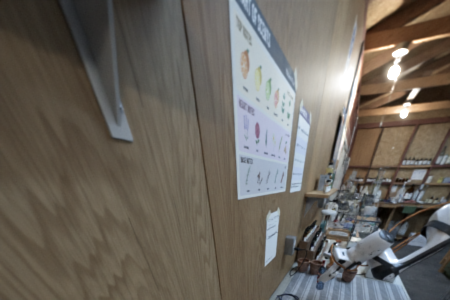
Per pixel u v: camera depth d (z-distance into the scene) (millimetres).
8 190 153
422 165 4153
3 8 138
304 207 1232
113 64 173
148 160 240
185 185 300
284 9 444
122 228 230
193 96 278
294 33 513
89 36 169
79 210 192
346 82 1442
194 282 379
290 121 633
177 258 321
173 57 242
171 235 298
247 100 394
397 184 4513
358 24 1271
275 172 624
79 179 187
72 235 191
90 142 188
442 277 3032
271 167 584
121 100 203
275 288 1065
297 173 869
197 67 274
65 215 184
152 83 226
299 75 610
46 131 163
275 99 502
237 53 338
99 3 155
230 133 370
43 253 177
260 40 389
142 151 231
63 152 174
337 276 1244
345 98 1607
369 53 2145
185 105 270
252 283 693
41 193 168
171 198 282
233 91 350
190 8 249
